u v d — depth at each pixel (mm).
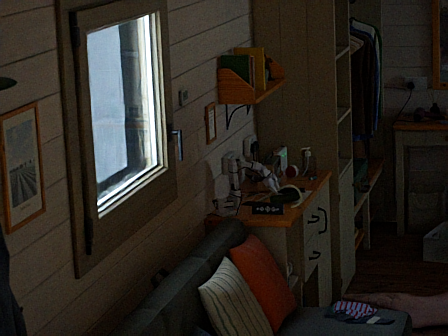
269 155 6096
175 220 5148
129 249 4588
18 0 3599
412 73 8155
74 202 4001
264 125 6547
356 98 7592
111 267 4409
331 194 6530
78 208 4035
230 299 4681
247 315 4736
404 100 8209
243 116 6278
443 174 8248
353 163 7357
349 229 6872
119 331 4033
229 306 4654
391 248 7770
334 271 6619
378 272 7288
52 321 3877
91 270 4207
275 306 5095
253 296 4907
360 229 7802
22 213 3625
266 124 6543
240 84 5746
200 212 5520
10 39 3549
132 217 4561
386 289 6966
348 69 6846
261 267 5127
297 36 6393
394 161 8319
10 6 3546
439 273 7211
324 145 6482
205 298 4610
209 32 5632
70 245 4019
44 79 3795
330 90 6408
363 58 7562
